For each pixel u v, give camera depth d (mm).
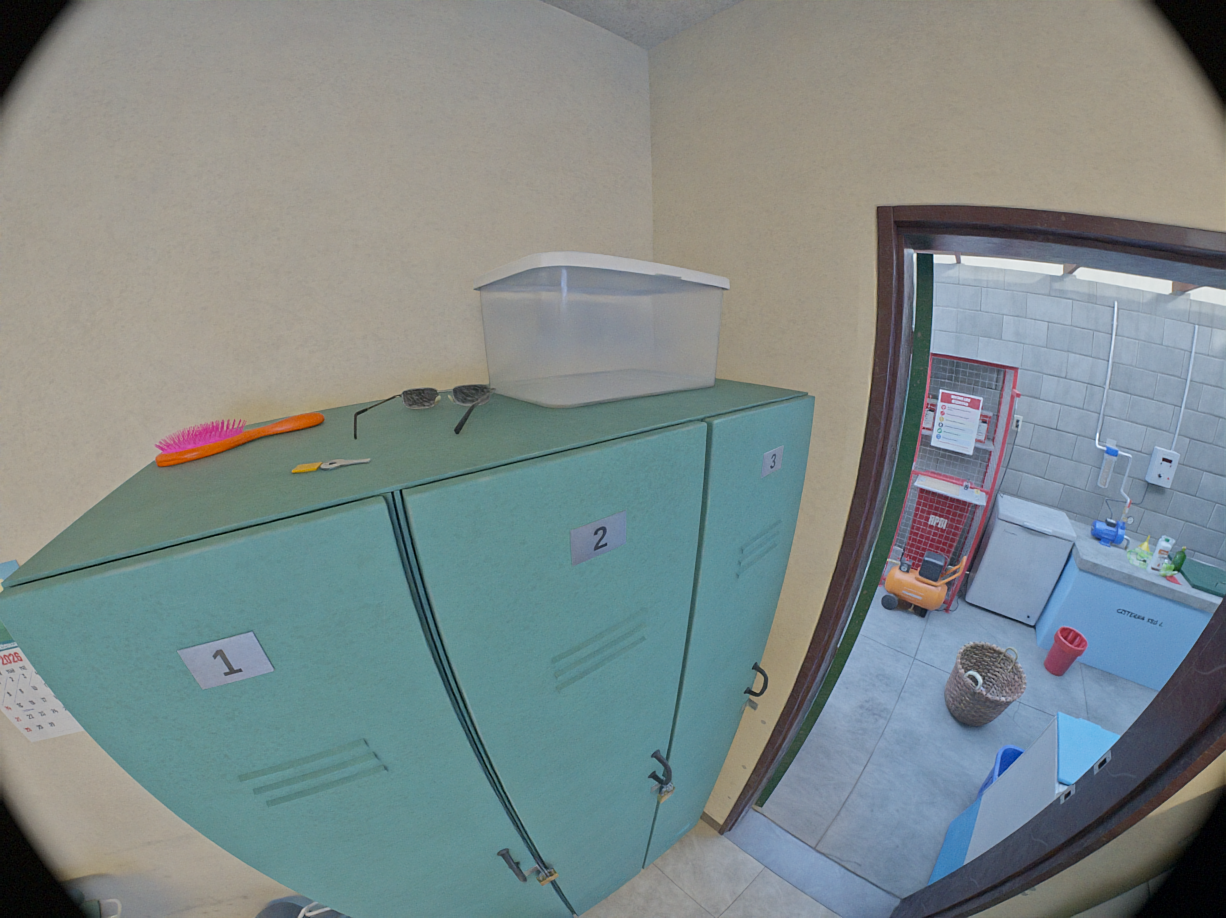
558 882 510
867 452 583
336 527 192
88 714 70
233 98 261
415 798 256
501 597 280
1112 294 1211
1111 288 1206
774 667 811
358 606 207
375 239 500
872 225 485
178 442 261
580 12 537
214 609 142
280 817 164
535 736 342
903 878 668
